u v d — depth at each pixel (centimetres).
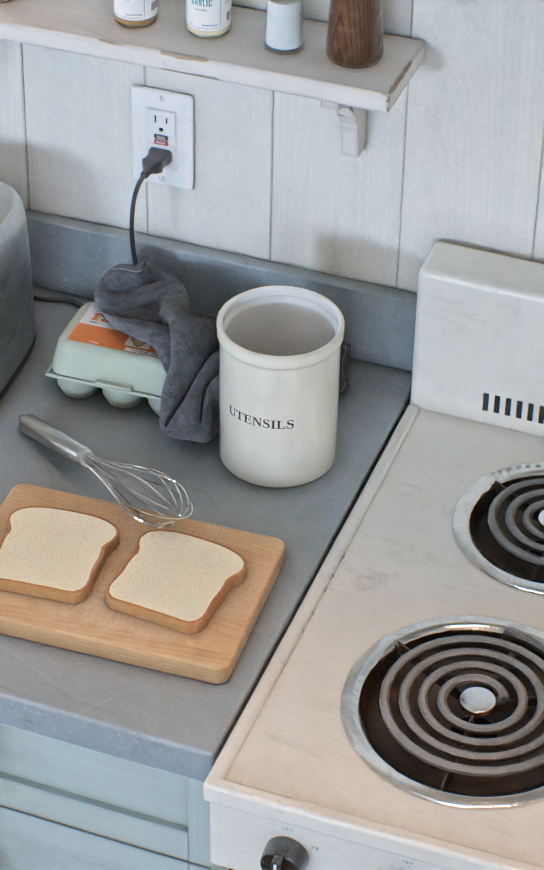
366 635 209.6
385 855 193.2
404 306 237.1
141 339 231.4
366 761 196.4
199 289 245.3
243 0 224.9
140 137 238.2
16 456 229.1
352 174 232.4
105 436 232.0
